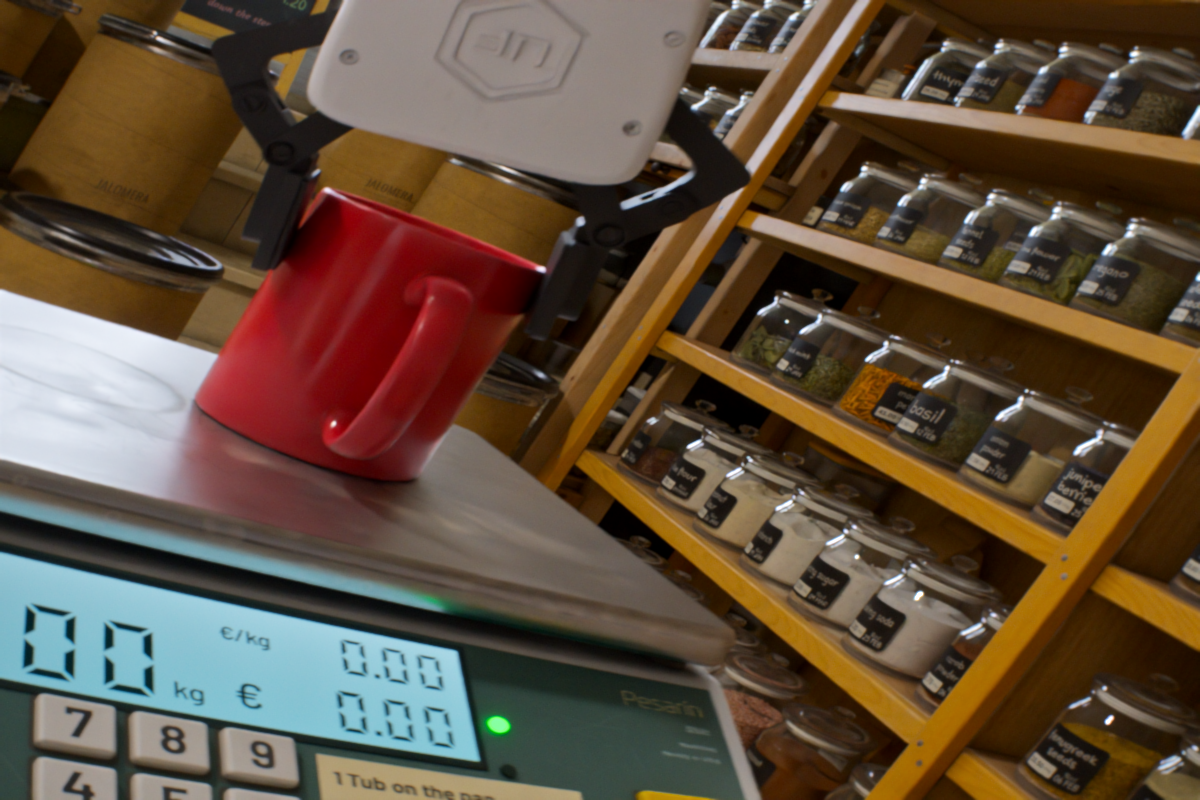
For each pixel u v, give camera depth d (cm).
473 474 55.5
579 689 43.2
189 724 33.5
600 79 42.3
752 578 182.7
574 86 42.3
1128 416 181.8
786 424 243.2
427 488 50.1
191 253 222.5
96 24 262.1
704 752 44.0
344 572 39.3
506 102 42.4
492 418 222.8
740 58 245.2
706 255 227.6
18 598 33.8
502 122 42.7
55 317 53.4
